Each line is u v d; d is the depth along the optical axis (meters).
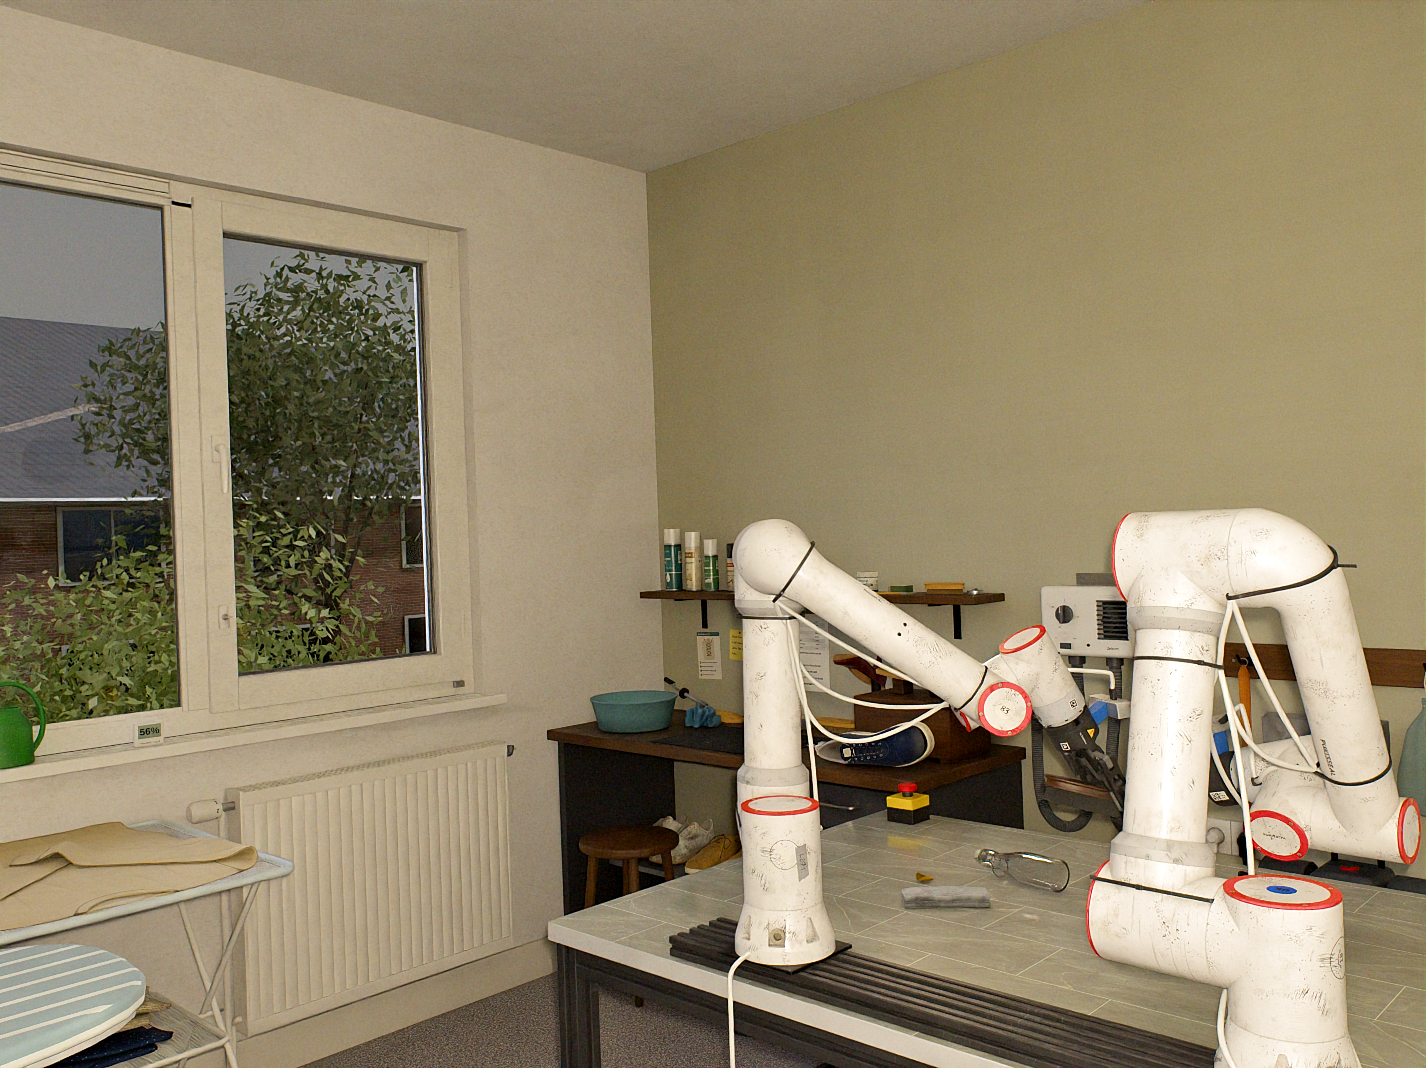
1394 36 2.574
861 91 3.464
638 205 4.147
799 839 1.735
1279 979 1.252
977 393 3.292
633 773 3.990
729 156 3.904
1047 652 1.867
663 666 4.173
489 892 3.505
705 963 1.818
